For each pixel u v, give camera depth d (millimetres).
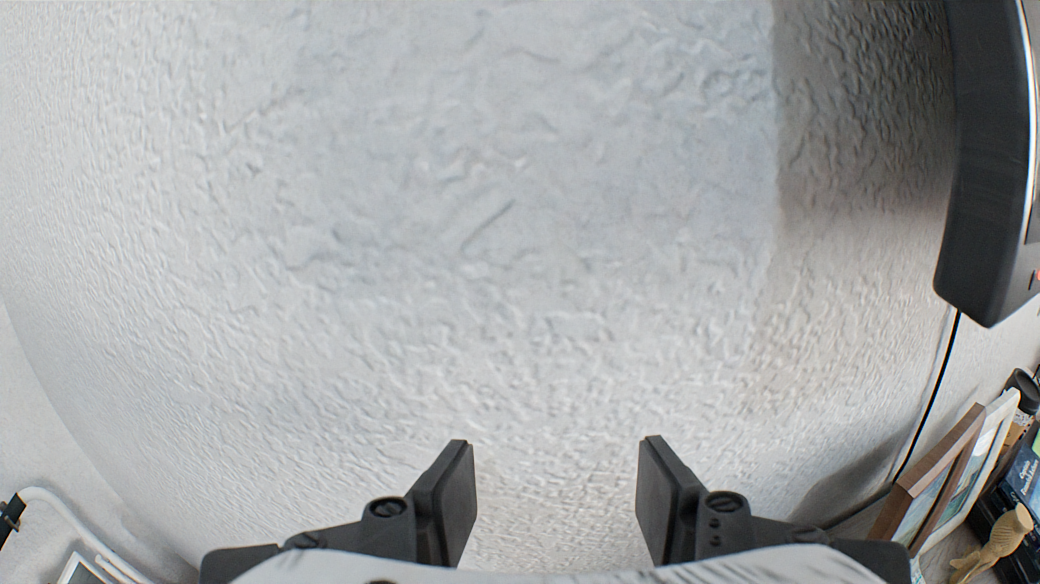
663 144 118
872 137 109
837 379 172
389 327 149
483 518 215
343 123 113
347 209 127
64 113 82
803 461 209
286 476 204
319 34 97
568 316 148
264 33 94
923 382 188
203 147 111
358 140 116
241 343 154
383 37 100
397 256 136
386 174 122
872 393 183
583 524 222
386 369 159
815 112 108
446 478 87
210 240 130
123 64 83
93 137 96
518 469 190
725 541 51
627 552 249
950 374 191
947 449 116
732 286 143
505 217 130
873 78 95
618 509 214
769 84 105
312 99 108
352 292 142
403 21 98
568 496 204
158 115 101
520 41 103
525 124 116
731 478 207
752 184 123
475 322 149
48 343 166
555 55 105
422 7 96
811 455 207
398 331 150
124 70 85
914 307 151
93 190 110
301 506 222
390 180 123
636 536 236
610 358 157
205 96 101
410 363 158
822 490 240
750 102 109
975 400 237
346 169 120
